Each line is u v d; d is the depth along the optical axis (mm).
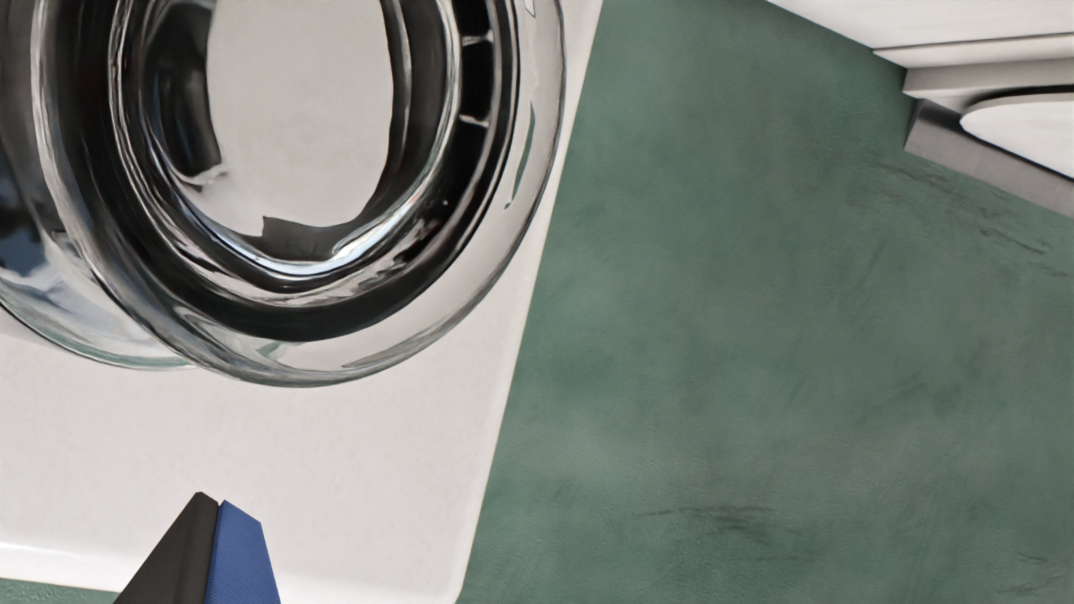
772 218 1333
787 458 1388
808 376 1385
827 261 1374
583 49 420
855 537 1449
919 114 1393
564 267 1229
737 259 1320
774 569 1402
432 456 414
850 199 1377
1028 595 1594
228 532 90
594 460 1276
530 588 1263
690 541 1344
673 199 1274
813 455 1404
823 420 1403
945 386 1479
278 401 388
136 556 376
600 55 1214
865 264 1399
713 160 1290
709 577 1362
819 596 1437
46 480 360
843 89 1351
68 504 364
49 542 364
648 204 1262
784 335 1362
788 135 1327
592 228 1237
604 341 1261
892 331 1431
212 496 382
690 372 1314
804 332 1374
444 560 421
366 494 405
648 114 1248
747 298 1333
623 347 1272
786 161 1331
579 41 418
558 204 1217
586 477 1274
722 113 1286
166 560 89
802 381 1382
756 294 1338
